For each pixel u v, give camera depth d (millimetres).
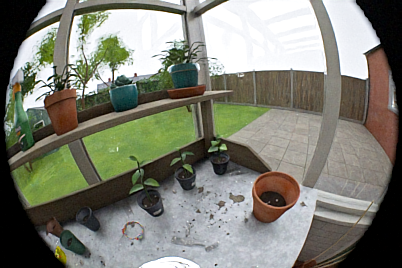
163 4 380
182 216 302
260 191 300
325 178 985
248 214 279
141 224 261
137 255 154
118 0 238
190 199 370
